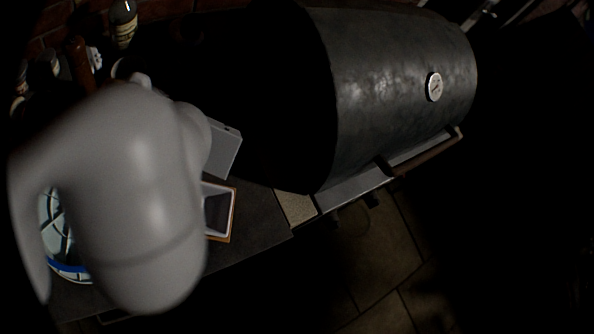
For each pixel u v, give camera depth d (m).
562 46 2.242
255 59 0.648
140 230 0.088
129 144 0.083
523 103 2.755
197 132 0.202
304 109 0.523
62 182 0.069
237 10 0.740
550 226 2.934
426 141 0.773
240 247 0.493
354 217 1.674
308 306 1.347
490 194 2.409
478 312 1.787
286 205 0.564
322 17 0.447
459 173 2.279
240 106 0.609
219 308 1.165
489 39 2.172
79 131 0.069
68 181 0.070
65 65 0.442
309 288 1.392
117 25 0.434
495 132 2.928
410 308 1.572
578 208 2.023
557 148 2.649
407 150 0.722
